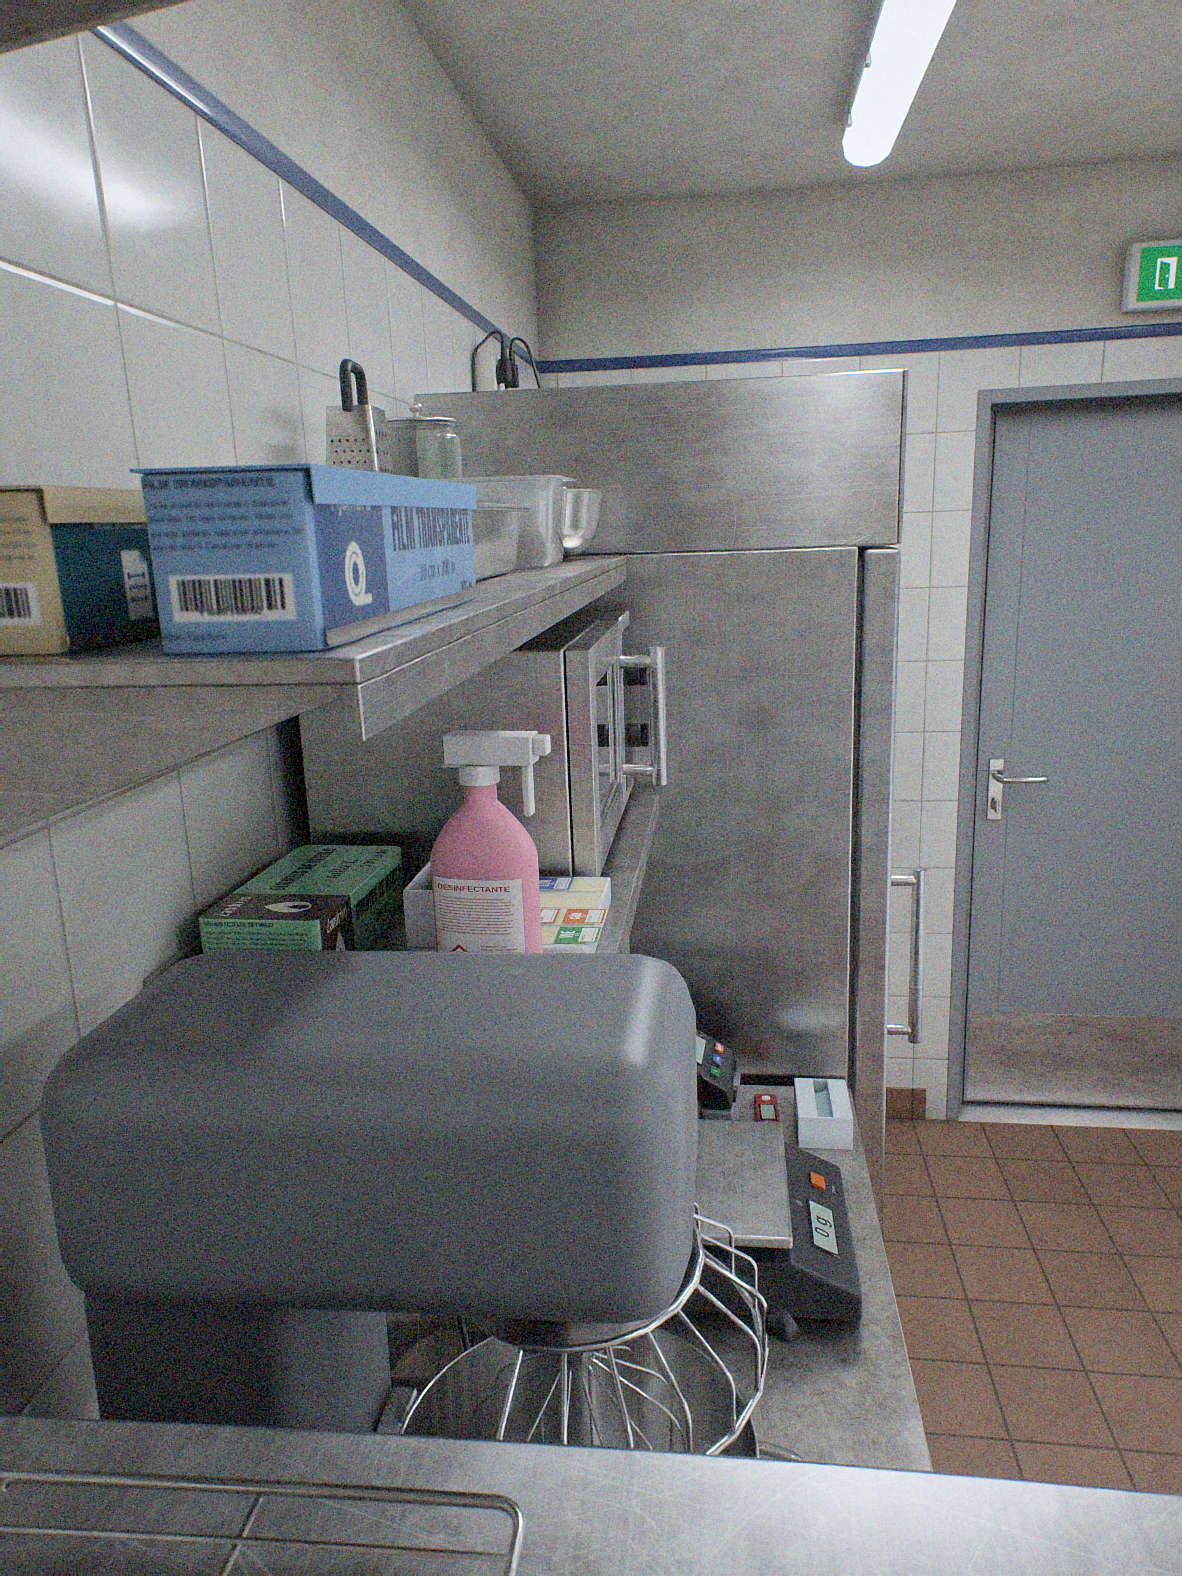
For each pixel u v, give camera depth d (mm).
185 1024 679
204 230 1100
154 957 990
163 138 1025
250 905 1042
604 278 2943
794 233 2867
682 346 2960
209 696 550
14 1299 805
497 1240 624
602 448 1636
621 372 2990
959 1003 3293
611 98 2192
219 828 1114
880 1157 1851
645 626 1690
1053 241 2806
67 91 882
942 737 3119
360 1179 625
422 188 1884
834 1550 437
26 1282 818
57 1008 851
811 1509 454
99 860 906
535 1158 609
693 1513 454
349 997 709
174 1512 465
